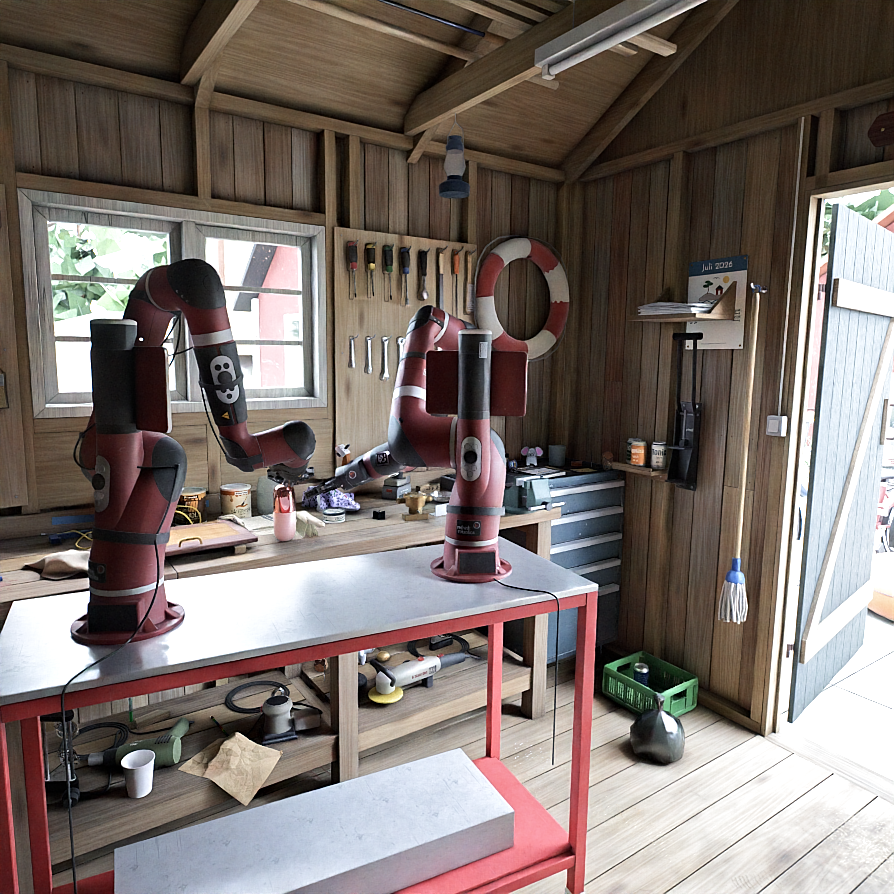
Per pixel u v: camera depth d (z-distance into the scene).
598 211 3.130
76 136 2.073
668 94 2.786
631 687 2.713
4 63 1.912
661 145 2.831
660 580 2.935
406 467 1.951
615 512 2.948
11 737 1.611
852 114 2.197
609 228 3.082
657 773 2.325
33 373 2.043
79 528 2.146
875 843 2.003
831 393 2.519
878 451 3.133
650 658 2.926
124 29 2.015
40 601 1.438
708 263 2.667
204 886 1.417
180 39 2.093
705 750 2.463
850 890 1.825
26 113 1.992
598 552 2.966
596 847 1.973
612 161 2.983
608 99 2.876
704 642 2.801
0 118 1.922
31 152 2.011
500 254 2.899
